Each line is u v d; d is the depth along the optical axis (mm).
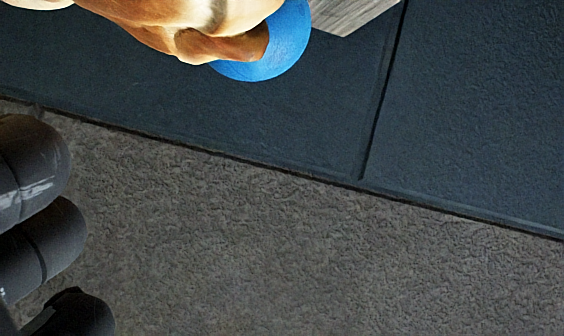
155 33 164
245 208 418
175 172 407
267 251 422
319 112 427
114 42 395
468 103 453
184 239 409
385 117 439
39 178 118
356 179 435
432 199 448
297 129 424
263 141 419
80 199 393
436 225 450
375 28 435
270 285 423
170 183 406
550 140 470
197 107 408
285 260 425
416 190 445
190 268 410
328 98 429
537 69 466
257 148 418
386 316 443
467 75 453
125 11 150
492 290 462
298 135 424
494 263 462
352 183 434
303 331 429
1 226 113
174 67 404
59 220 148
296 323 428
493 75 458
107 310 168
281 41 256
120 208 399
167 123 404
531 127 466
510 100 461
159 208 405
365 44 434
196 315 412
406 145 443
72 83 390
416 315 448
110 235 398
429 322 451
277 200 423
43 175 119
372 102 436
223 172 414
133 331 403
